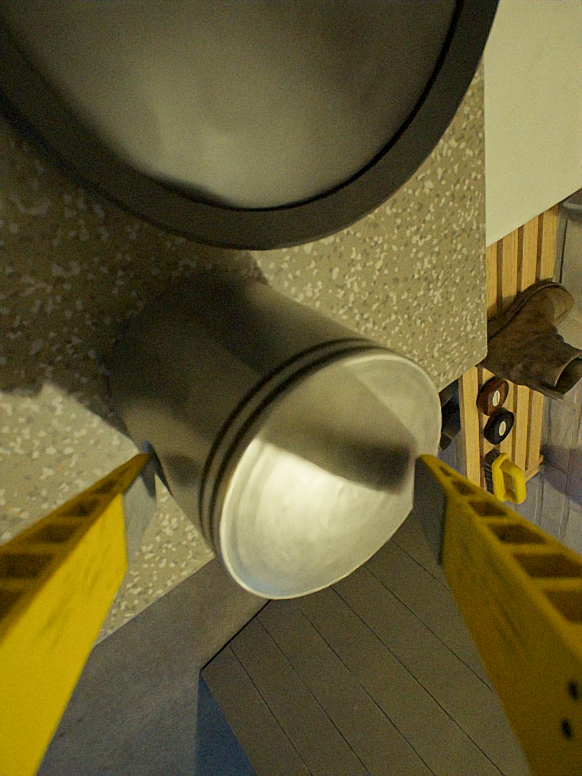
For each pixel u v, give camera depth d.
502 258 0.913
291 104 0.163
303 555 0.144
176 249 0.178
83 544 0.102
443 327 0.279
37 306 0.160
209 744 2.025
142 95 0.138
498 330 0.934
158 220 0.147
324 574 0.157
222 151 0.156
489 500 0.121
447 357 0.293
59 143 0.127
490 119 0.321
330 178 0.182
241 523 0.128
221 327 0.152
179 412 0.143
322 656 1.661
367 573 1.777
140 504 0.138
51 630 0.088
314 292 0.219
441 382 0.299
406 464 0.154
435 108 0.192
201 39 0.141
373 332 0.250
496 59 0.304
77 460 0.189
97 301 0.170
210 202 0.163
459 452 1.711
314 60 0.161
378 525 0.160
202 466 0.131
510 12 0.295
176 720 1.840
